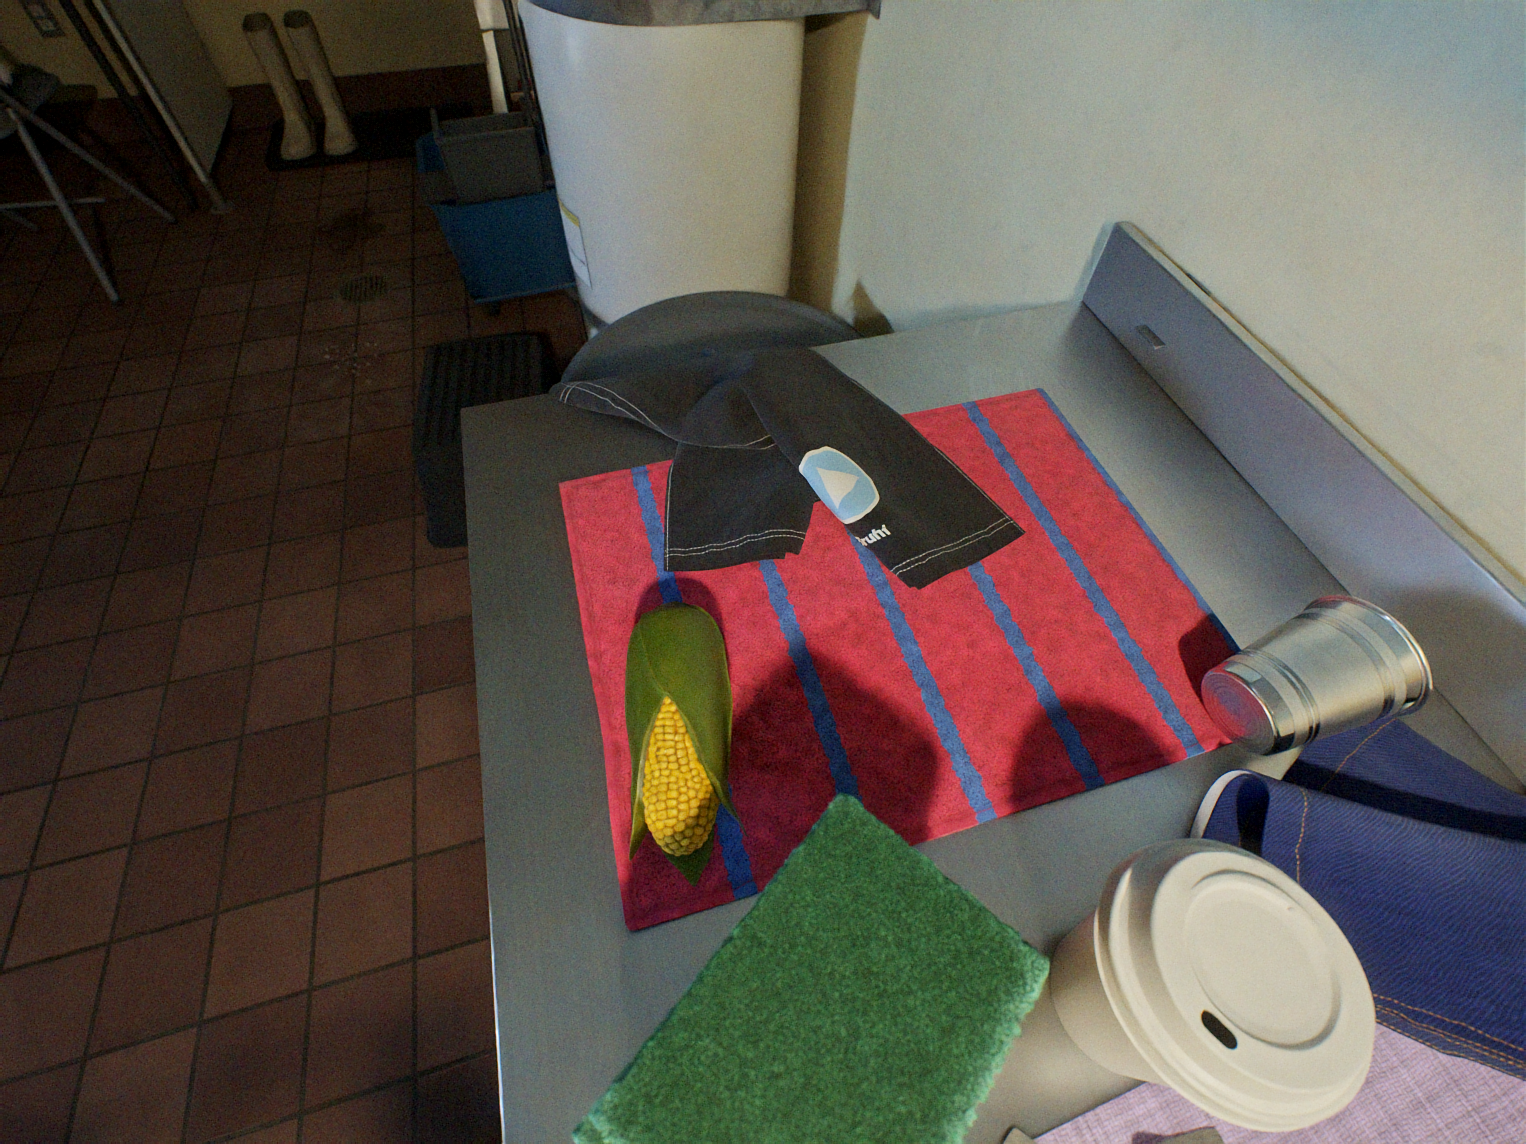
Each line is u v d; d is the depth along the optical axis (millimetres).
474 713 1390
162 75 2226
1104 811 411
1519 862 361
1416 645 390
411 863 1228
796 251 1579
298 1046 1074
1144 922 267
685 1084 223
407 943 1156
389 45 2725
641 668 396
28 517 1658
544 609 486
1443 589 442
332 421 1857
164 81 2231
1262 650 413
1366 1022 247
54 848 1234
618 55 1010
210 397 1904
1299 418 509
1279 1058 240
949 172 915
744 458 561
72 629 1486
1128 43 605
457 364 1619
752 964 243
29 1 2369
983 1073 226
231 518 1664
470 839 1252
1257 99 508
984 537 518
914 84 952
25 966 1130
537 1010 351
